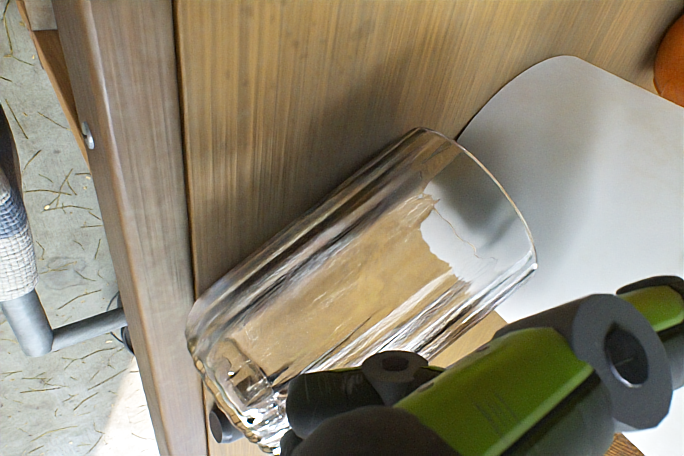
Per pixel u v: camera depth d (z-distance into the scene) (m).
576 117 0.170
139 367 0.223
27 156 0.939
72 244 1.123
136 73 0.104
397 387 0.089
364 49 0.137
